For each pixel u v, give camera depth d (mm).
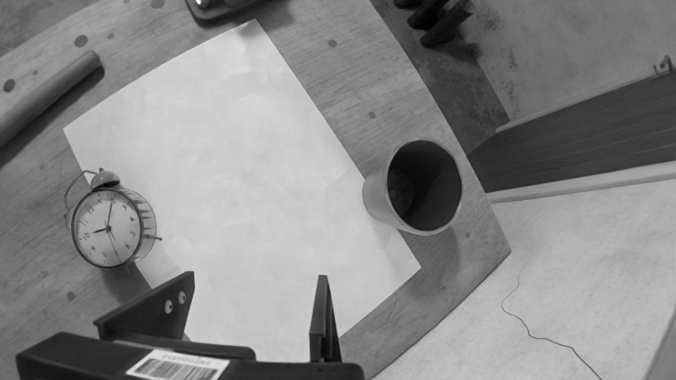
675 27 749
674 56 805
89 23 324
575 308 296
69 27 314
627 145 545
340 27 440
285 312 374
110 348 71
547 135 1014
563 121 1044
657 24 802
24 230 279
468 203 477
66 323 285
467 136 1620
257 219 376
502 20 1419
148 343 85
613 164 523
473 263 469
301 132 404
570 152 735
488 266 479
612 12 933
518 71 1519
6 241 268
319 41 427
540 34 1286
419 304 433
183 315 145
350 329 398
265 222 379
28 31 964
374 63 451
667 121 497
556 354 259
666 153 412
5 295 260
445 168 376
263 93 394
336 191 411
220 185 366
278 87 401
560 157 752
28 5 963
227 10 375
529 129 1270
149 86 348
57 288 287
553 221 498
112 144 327
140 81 344
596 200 456
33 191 288
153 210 338
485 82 1718
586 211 451
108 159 324
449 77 1630
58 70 307
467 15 1278
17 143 283
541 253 440
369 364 401
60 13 1022
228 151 373
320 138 412
